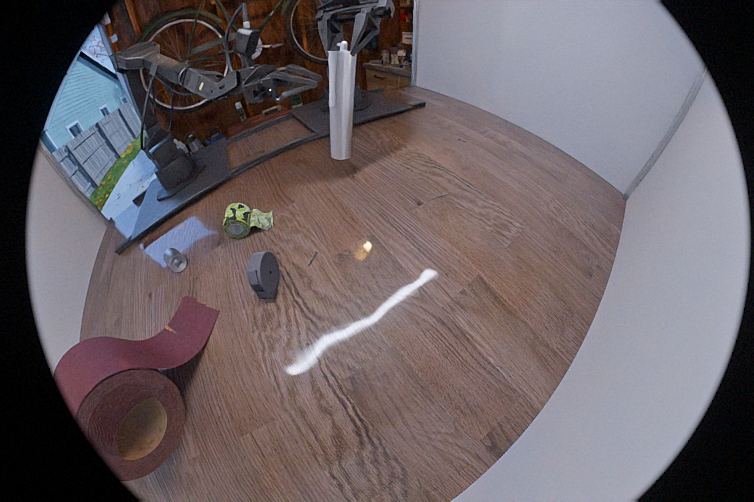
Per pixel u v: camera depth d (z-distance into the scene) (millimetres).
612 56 291
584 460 77
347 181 479
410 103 815
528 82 575
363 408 218
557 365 230
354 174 494
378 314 296
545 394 208
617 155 445
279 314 293
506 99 690
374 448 186
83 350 85
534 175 502
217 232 396
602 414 104
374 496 145
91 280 294
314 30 1288
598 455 71
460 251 359
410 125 665
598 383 144
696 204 117
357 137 614
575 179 505
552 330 263
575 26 319
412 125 665
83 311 231
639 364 106
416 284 324
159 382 152
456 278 328
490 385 228
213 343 256
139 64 183
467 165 517
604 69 336
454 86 845
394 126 660
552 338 256
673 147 233
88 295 263
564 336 254
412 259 351
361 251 362
